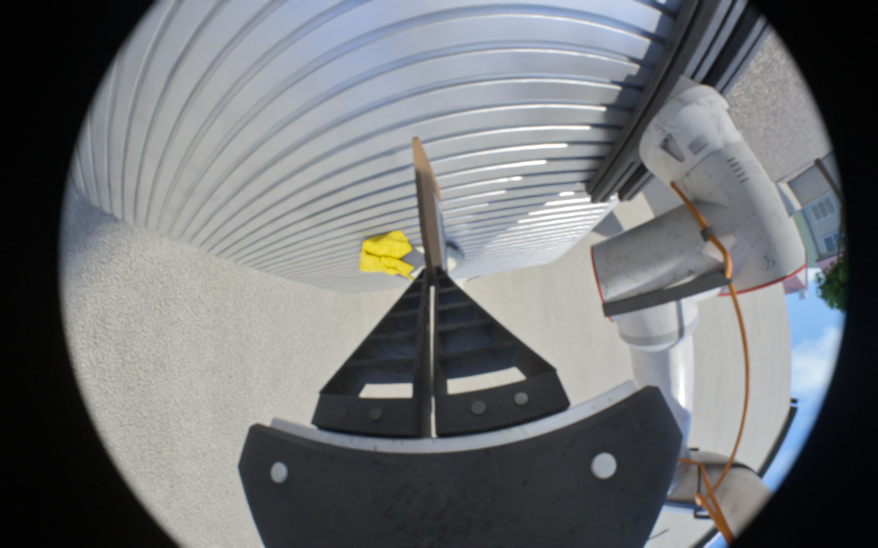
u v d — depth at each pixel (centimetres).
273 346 56.0
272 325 58.4
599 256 19.3
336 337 96.0
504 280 179.7
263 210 25.6
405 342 7.7
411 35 9.1
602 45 8.4
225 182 15.8
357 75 11.5
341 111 14.5
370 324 133.0
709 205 8.6
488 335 7.8
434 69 12.5
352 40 8.8
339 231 37.7
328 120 15.0
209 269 35.2
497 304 174.7
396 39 9.2
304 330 75.2
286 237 35.6
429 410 5.6
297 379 61.9
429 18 8.3
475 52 11.1
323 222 34.1
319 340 82.9
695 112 6.8
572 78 13.2
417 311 8.7
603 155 23.6
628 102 13.7
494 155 24.4
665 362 12.4
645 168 21.4
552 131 20.1
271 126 12.7
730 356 76.3
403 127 18.5
